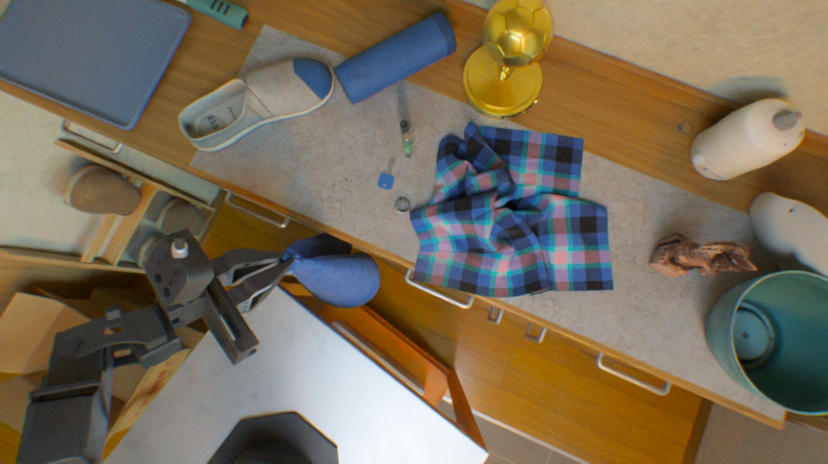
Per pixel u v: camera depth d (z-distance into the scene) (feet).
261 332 2.288
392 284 4.993
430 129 2.173
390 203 2.117
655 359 1.969
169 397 2.246
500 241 2.011
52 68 2.268
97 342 1.221
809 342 1.840
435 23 2.046
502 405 4.750
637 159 2.124
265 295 1.622
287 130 2.191
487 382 4.792
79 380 1.169
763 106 1.738
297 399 2.229
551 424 4.705
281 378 2.248
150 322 1.300
